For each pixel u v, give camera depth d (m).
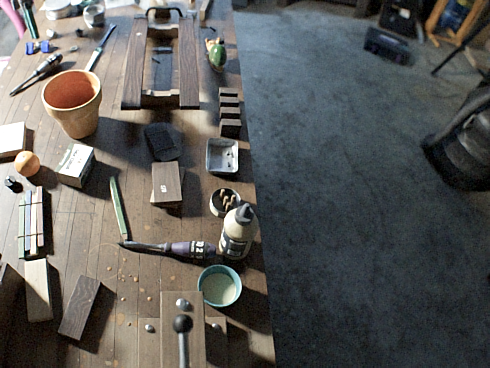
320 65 2.661
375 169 2.131
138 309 0.633
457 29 3.623
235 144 0.883
